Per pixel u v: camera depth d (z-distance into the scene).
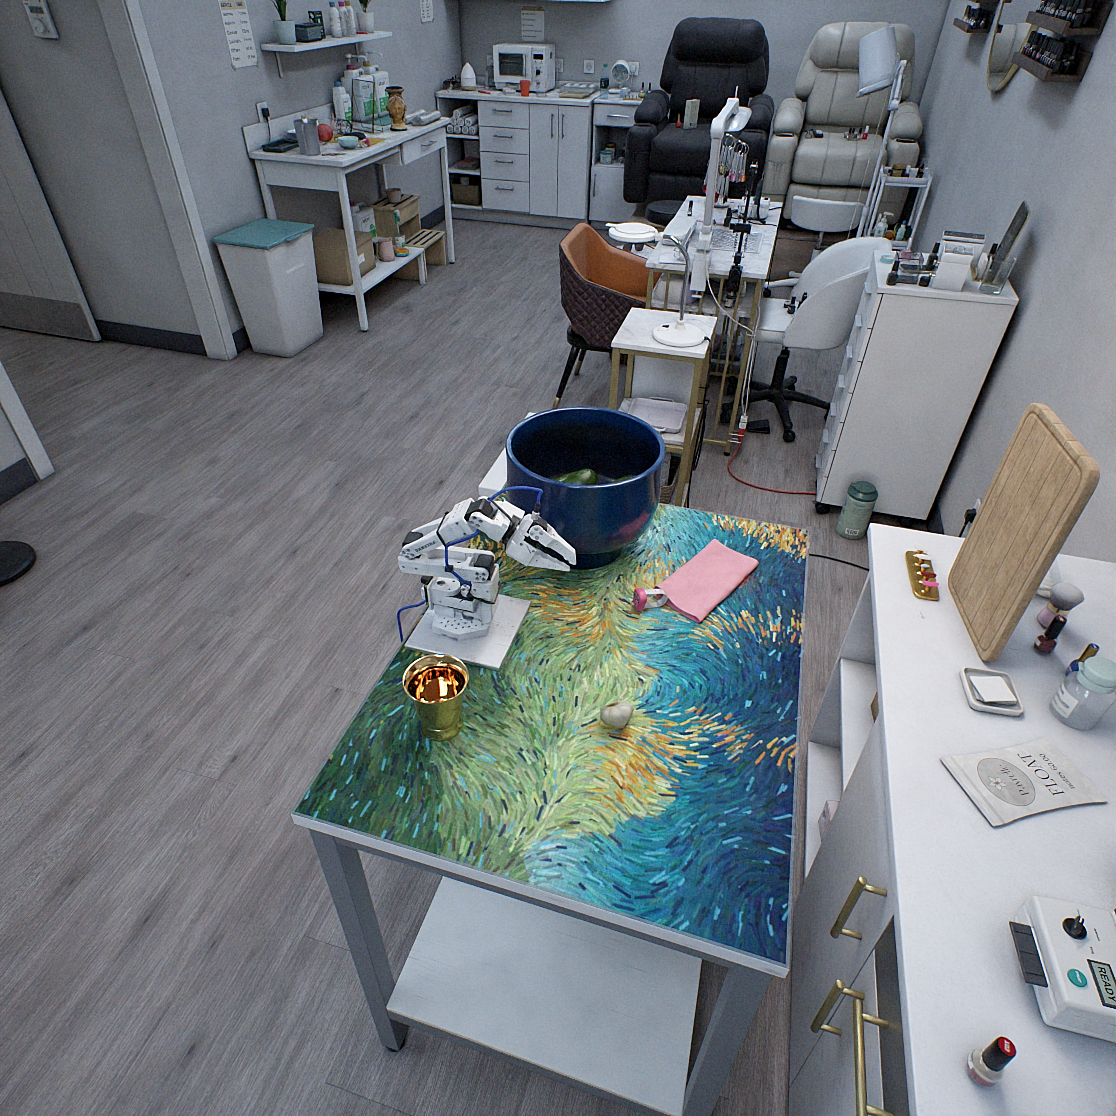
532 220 6.107
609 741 1.054
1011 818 1.008
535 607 1.272
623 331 2.338
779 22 5.307
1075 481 1.028
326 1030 1.515
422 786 0.994
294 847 1.819
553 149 5.677
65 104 3.414
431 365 3.998
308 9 4.139
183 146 3.472
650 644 1.205
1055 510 1.068
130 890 1.736
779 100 5.572
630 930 0.899
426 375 3.900
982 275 2.443
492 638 1.198
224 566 2.653
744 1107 1.424
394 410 3.592
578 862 0.912
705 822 0.957
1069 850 0.979
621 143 6.032
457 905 1.479
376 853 0.980
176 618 2.443
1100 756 1.096
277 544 2.757
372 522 2.871
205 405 3.604
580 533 1.228
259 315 3.922
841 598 2.555
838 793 1.842
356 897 1.106
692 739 1.059
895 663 1.233
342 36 4.292
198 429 3.420
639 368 2.605
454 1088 1.440
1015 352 2.315
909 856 0.968
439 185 6.037
